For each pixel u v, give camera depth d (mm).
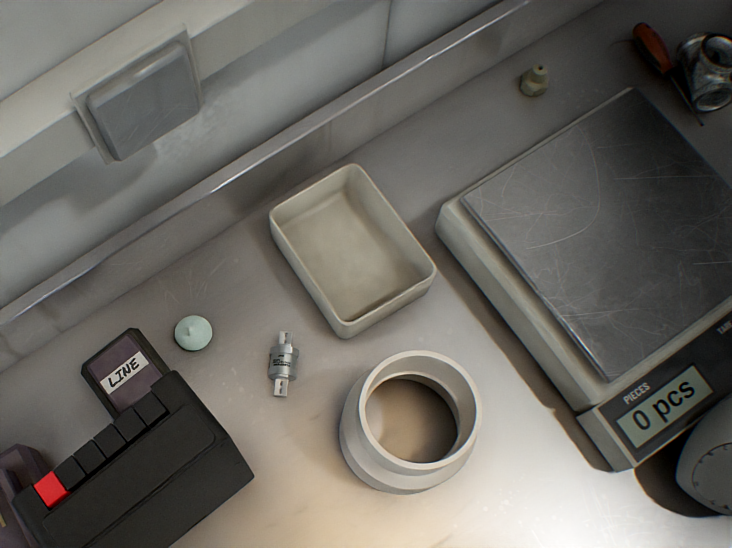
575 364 585
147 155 618
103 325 749
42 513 446
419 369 595
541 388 642
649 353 559
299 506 660
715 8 703
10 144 457
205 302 732
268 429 685
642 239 584
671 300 566
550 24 717
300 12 485
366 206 720
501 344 660
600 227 595
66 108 455
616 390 577
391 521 639
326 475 662
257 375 701
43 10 425
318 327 701
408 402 664
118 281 720
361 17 599
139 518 463
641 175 599
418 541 630
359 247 711
